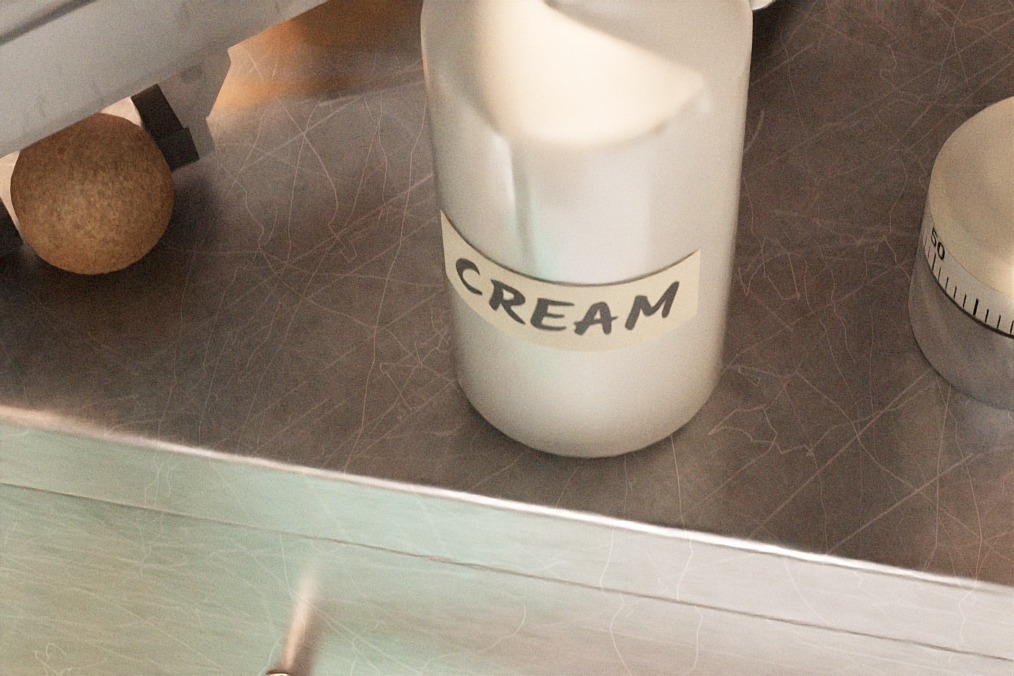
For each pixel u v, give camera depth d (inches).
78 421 24.66
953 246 22.94
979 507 23.80
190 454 24.52
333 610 27.19
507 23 19.88
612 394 23.09
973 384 24.15
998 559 23.48
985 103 26.54
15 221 26.05
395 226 25.87
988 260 22.68
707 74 20.07
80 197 24.53
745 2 20.58
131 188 24.71
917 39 27.06
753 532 23.72
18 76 23.03
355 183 26.20
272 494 24.82
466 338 23.39
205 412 24.66
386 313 25.26
